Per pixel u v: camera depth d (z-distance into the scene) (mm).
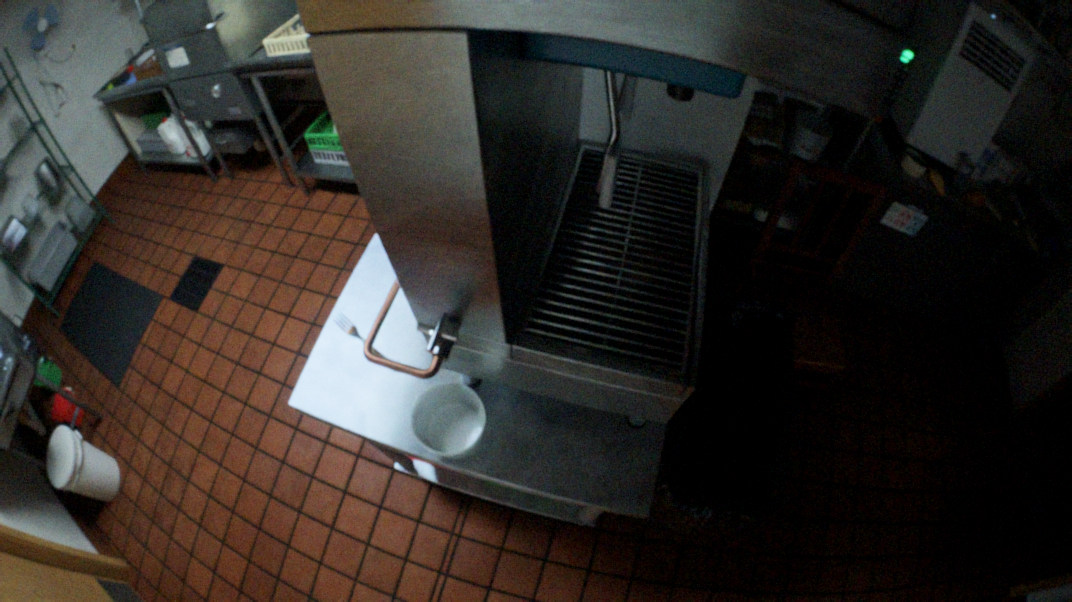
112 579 999
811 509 1400
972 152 1032
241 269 2011
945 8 770
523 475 697
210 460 1486
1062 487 1108
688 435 1375
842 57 167
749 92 621
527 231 517
